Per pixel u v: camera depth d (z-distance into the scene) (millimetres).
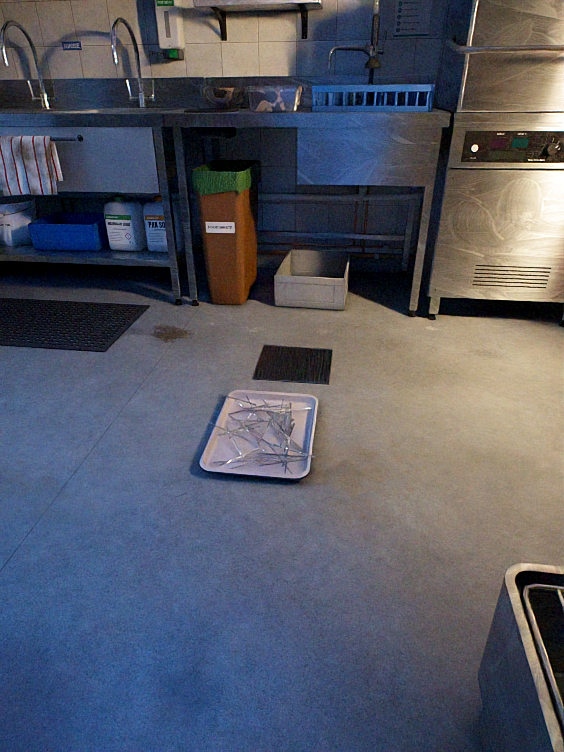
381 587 1129
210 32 2584
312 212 2959
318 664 979
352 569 1172
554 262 2176
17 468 1495
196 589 1128
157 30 2537
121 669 973
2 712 907
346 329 2345
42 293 2794
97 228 2642
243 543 1241
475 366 2024
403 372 1985
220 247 2454
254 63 2623
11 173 2301
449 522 1297
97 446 1585
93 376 1975
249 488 1413
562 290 2230
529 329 2331
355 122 2052
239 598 1107
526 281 2234
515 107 1922
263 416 1723
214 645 1014
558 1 1748
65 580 1151
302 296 2545
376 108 2073
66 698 927
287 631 1039
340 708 909
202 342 2235
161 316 2496
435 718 893
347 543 1239
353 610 1080
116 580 1150
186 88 2712
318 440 1604
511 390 1861
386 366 2029
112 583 1143
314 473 1466
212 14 2544
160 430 1657
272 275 3037
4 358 2114
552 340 2228
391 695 928
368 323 2404
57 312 2538
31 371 2014
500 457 1524
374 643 1015
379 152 2107
